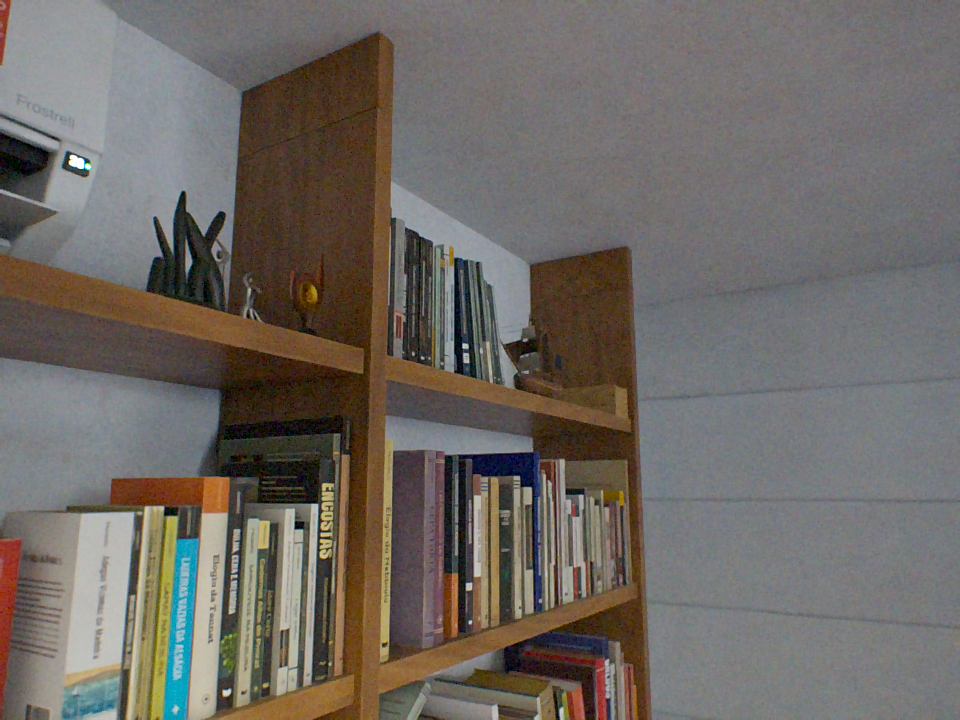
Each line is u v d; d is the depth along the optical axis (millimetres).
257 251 1104
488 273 1871
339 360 907
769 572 2196
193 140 1100
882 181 1536
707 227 1803
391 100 1042
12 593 574
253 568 775
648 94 1202
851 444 2131
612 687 1613
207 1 976
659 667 2326
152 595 673
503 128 1315
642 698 1721
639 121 1290
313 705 812
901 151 1402
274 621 799
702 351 2414
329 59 1084
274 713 763
